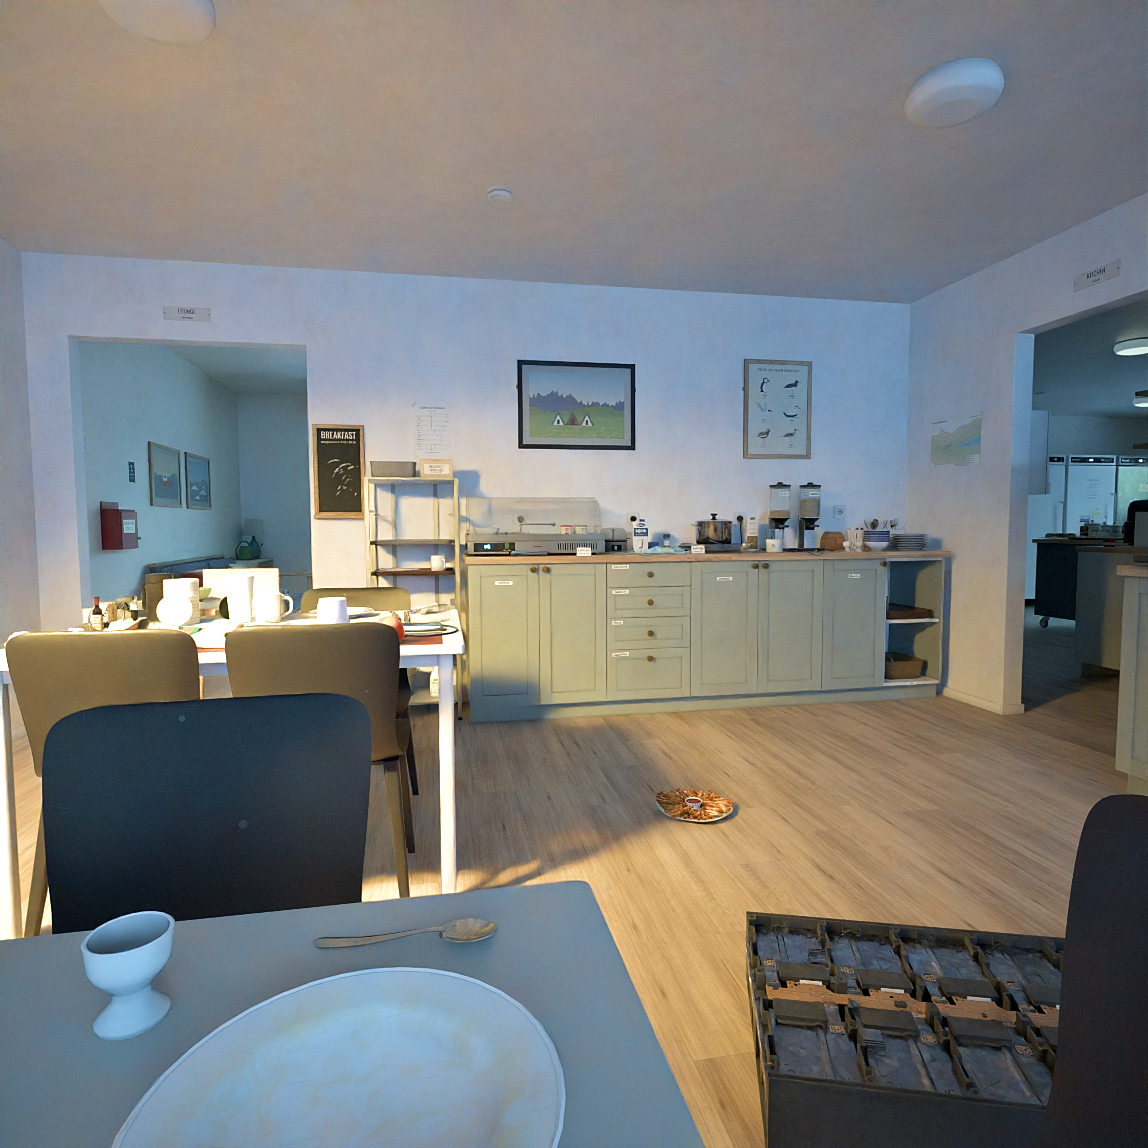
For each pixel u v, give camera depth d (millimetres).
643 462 4363
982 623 4057
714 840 2380
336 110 2442
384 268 3944
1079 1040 645
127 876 939
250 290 3892
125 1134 344
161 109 2431
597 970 499
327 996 446
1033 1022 1312
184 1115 358
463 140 2636
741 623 3988
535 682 3782
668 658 3920
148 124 2521
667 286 4266
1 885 1733
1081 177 2942
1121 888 636
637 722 3803
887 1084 1173
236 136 2602
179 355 5924
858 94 2366
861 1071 1198
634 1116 376
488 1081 387
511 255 3763
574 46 2121
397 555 4126
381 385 4050
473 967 504
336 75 2252
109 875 931
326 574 4059
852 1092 1136
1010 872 2152
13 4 1940
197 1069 386
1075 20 2022
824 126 2555
